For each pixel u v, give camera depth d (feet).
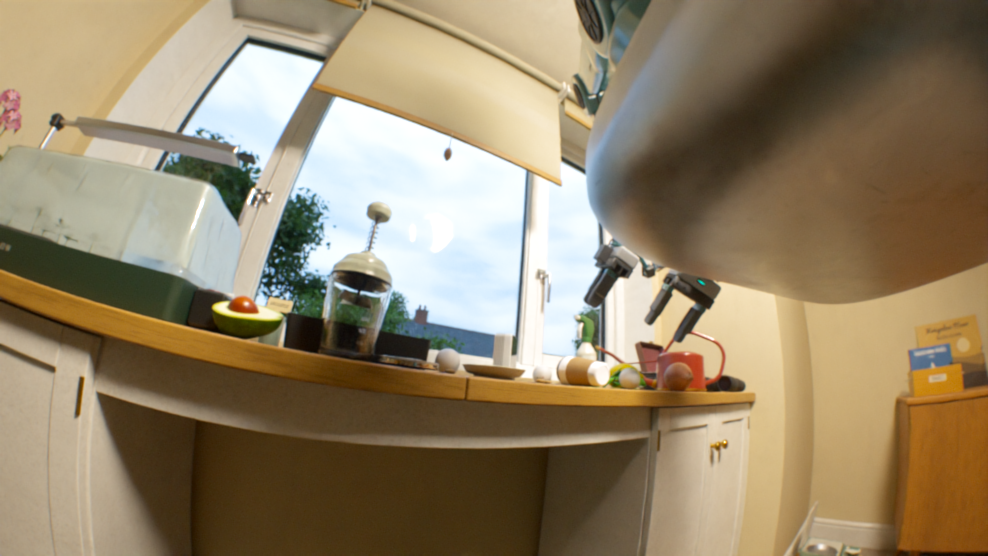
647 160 0.520
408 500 2.118
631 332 4.375
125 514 0.679
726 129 0.364
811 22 0.175
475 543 2.267
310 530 1.730
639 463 1.857
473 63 3.314
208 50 2.305
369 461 2.059
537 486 2.666
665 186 0.529
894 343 2.452
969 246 0.255
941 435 1.154
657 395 1.765
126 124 0.979
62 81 0.795
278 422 0.946
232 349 0.824
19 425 0.353
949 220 0.244
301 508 1.746
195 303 1.010
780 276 0.699
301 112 2.864
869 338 2.837
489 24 3.274
